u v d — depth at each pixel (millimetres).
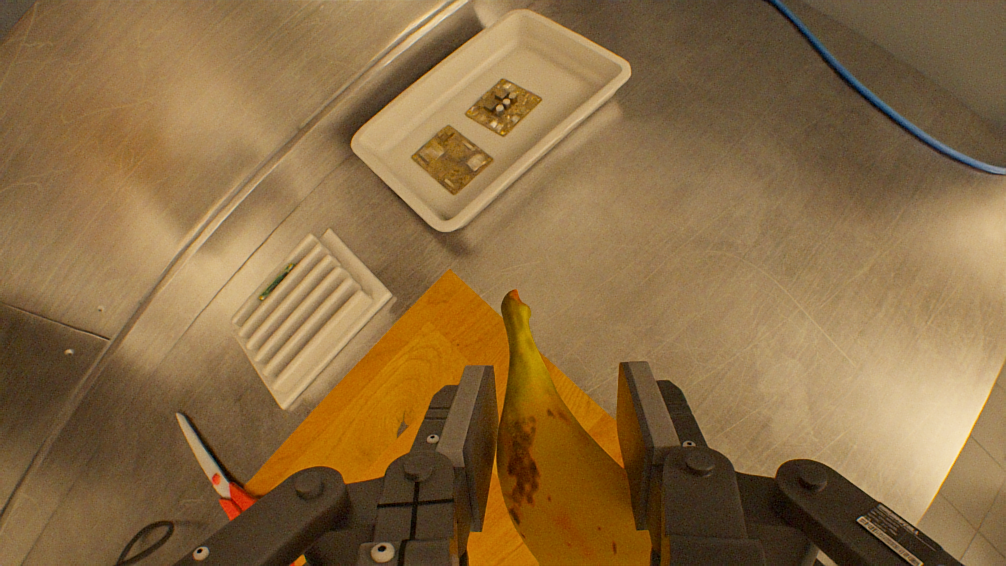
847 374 325
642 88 443
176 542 376
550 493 96
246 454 393
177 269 399
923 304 327
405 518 65
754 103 416
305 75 388
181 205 373
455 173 440
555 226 409
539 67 469
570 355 371
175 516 385
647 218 397
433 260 420
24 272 277
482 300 398
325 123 428
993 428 974
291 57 364
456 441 85
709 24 459
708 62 441
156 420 423
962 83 389
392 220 442
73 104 244
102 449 426
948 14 346
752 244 373
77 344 357
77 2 203
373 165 425
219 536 60
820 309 345
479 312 395
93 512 403
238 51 323
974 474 951
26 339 306
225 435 403
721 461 73
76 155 267
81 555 389
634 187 408
